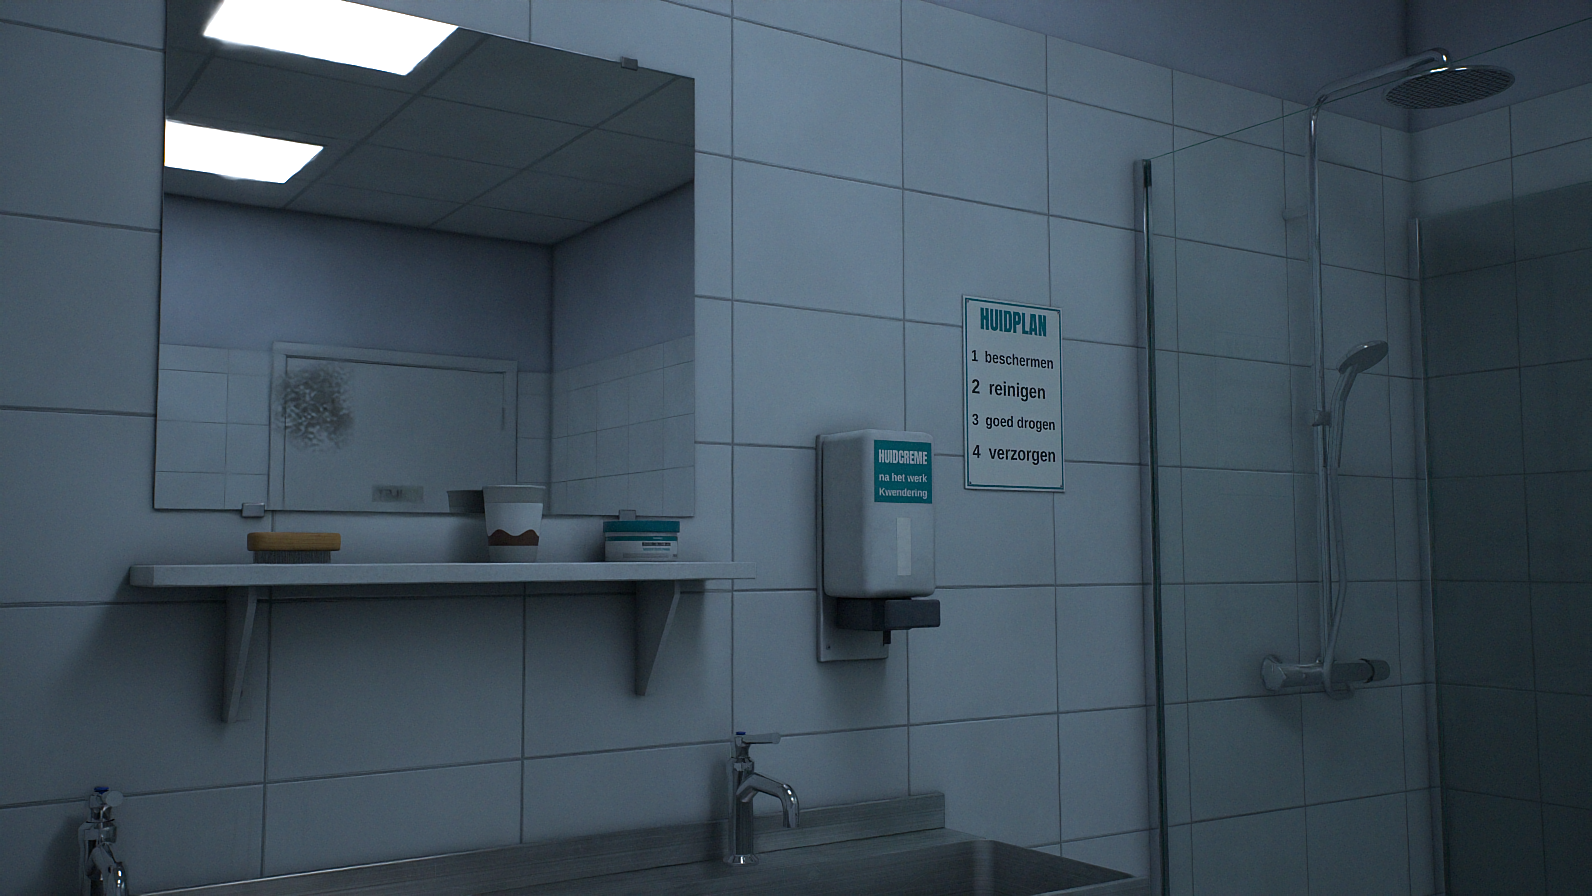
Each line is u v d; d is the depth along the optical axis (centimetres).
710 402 190.0
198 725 151.9
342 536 161.6
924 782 205.8
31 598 144.1
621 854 177.0
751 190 196.0
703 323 190.2
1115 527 231.3
